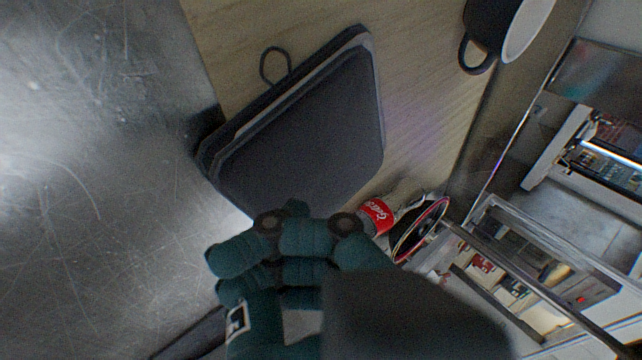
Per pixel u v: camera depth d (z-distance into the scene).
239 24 0.169
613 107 0.412
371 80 0.237
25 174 0.144
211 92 0.183
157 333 0.288
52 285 0.187
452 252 2.426
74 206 0.168
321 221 0.131
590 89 0.422
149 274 0.236
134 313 0.250
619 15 0.371
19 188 0.146
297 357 0.082
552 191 2.538
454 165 0.650
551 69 0.421
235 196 0.211
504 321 4.163
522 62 0.445
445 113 0.444
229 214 0.258
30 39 0.119
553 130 2.406
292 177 0.240
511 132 0.516
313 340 0.087
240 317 0.125
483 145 0.574
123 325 0.250
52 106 0.136
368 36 0.220
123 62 0.144
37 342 0.204
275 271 0.138
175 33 0.152
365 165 0.311
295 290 0.154
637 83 0.380
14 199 0.147
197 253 0.260
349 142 0.265
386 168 0.417
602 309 2.936
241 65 0.184
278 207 0.251
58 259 0.180
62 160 0.151
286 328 0.413
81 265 0.192
